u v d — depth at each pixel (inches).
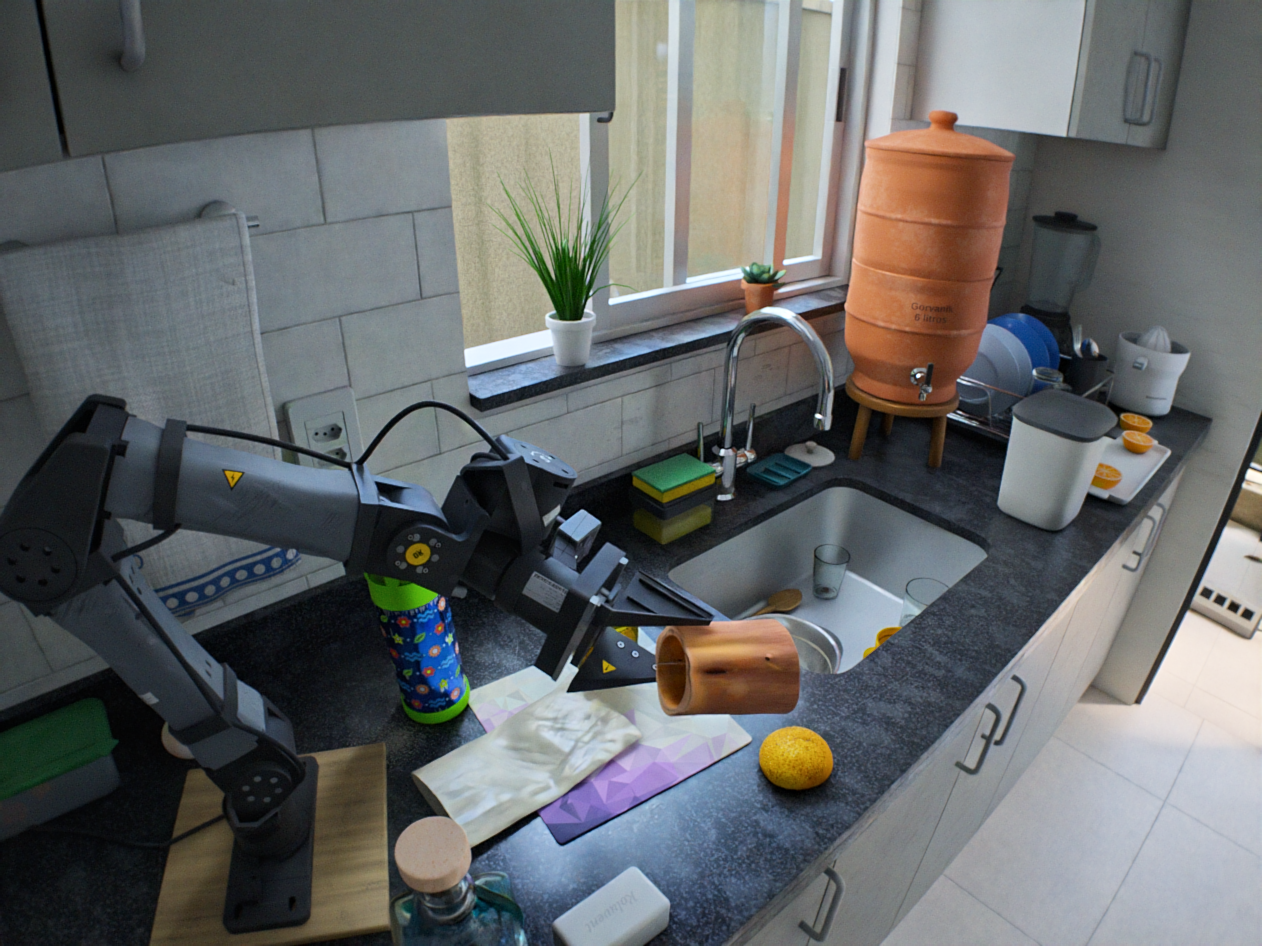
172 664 18.97
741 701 21.83
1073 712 75.59
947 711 30.90
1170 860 57.99
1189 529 65.79
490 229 83.78
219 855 23.89
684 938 22.25
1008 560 41.15
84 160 21.34
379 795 26.72
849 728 30.25
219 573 27.03
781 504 47.20
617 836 25.77
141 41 11.30
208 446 18.26
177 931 21.12
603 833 25.89
